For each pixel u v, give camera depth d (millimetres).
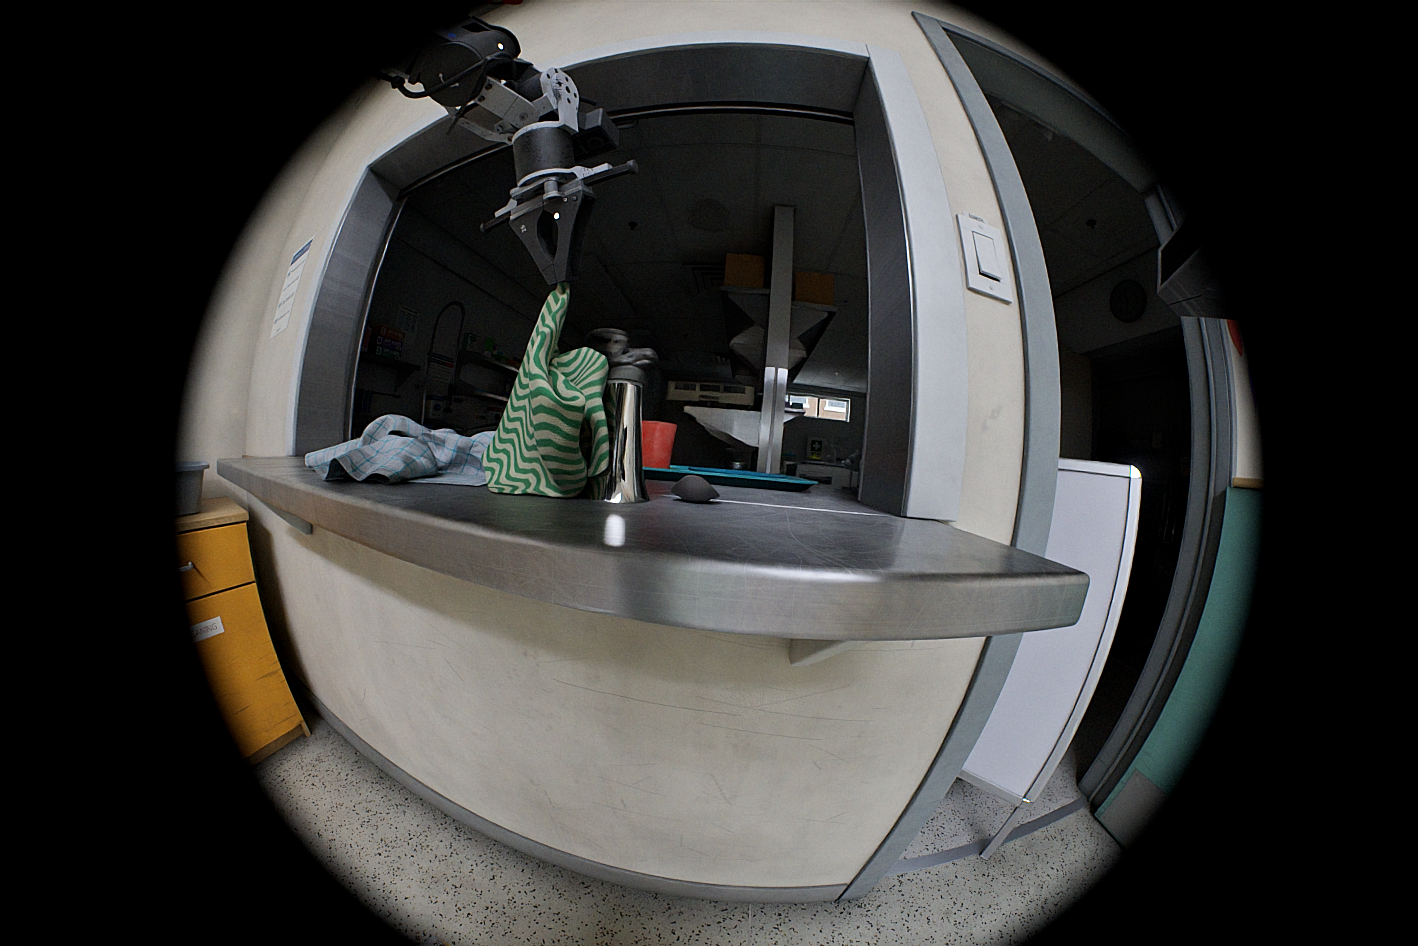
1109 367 2128
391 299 1354
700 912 369
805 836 367
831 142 1044
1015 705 519
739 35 236
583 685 360
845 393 6216
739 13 233
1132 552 386
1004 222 259
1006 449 296
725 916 361
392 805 383
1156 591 1301
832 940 281
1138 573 1674
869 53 223
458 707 391
